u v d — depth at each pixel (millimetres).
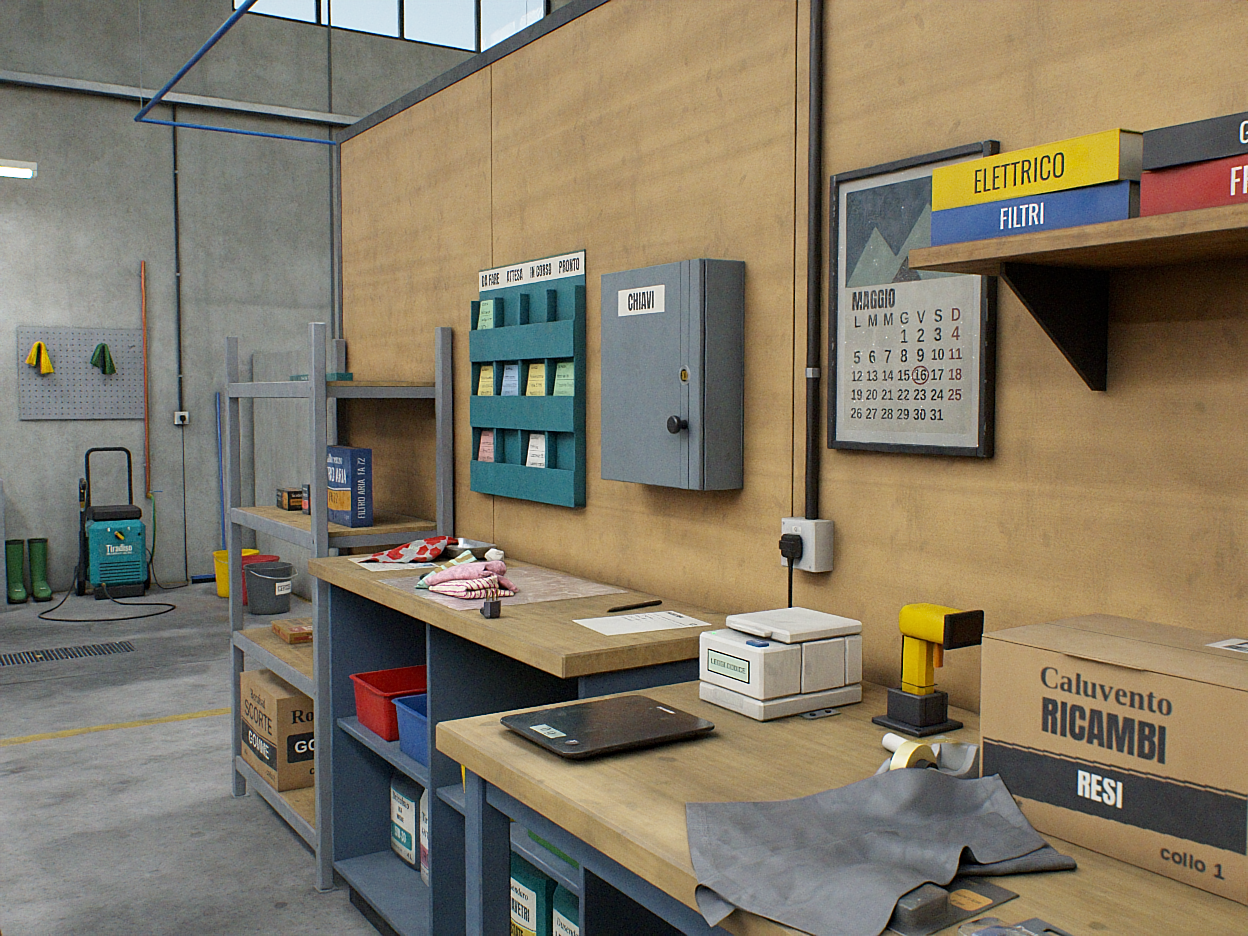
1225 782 1075
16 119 7505
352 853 3019
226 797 3810
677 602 2331
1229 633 1397
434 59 9026
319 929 2871
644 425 2255
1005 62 1645
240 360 8341
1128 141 1259
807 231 2001
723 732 1608
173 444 8121
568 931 2251
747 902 1062
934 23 1751
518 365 2845
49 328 7652
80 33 7681
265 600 6946
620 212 2495
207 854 3338
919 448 1773
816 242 1961
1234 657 1179
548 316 2723
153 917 2936
